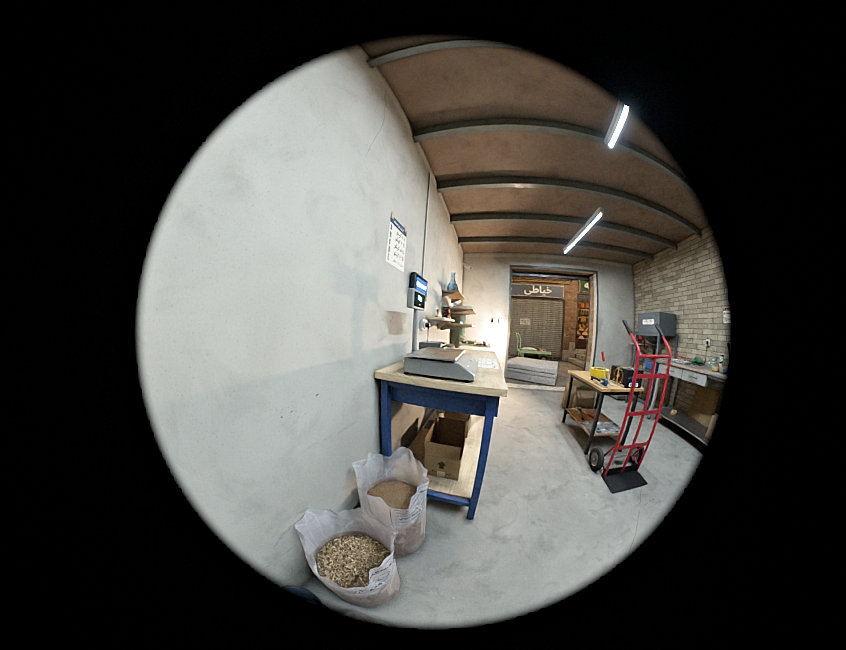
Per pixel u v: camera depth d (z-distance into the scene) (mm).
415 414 1442
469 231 2588
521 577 346
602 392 1175
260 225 311
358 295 720
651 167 534
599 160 834
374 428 869
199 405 194
